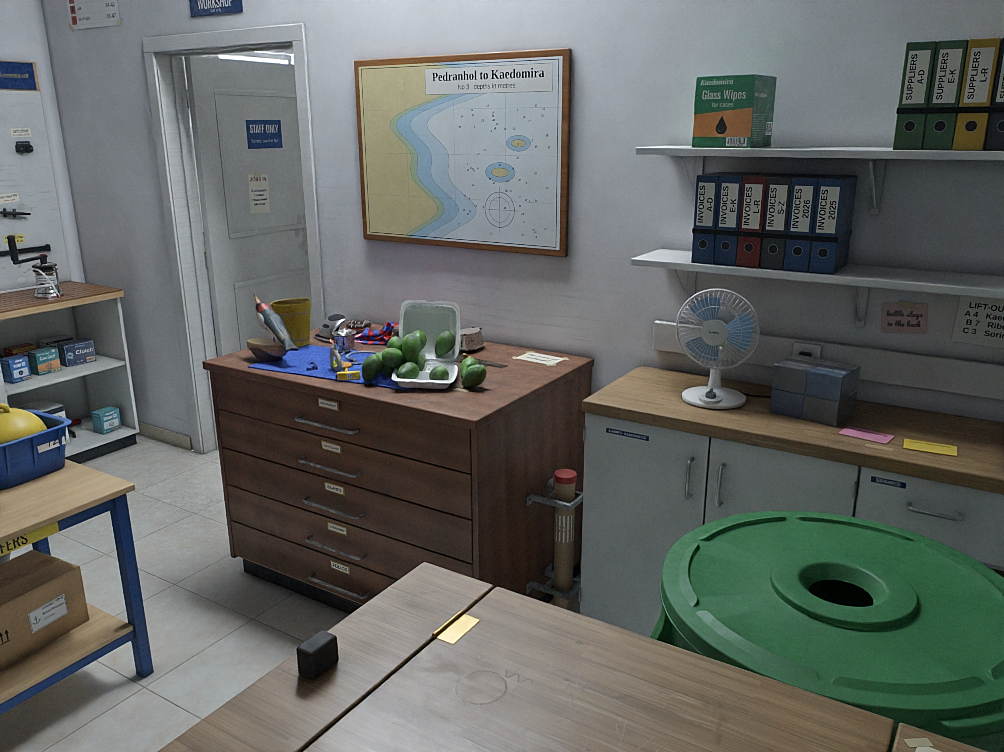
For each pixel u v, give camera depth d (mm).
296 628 2949
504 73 2925
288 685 1240
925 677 1349
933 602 1559
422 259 3364
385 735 1137
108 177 4347
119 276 4521
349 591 2937
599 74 2762
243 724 1159
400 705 1196
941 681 1339
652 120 2705
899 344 2475
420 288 3408
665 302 2844
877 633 1466
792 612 1530
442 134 3131
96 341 4594
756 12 2453
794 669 1365
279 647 2842
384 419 2626
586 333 3042
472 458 2470
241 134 4362
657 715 1173
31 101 4276
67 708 2549
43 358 4240
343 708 1190
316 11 3331
